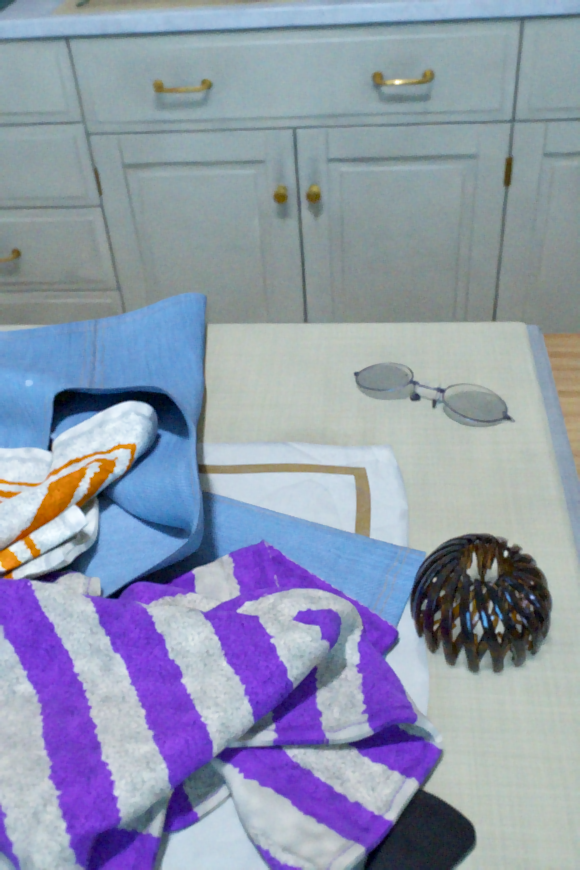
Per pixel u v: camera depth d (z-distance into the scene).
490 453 0.624
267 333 0.769
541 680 0.474
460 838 0.404
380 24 1.505
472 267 1.774
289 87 1.578
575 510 0.578
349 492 0.600
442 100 1.569
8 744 0.431
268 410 0.681
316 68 1.553
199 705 0.426
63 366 0.731
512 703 0.464
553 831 0.410
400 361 0.722
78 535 0.541
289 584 0.530
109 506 0.589
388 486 0.602
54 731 0.428
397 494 0.595
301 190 1.703
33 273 1.869
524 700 0.465
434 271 1.790
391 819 0.407
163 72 1.581
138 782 0.398
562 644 0.492
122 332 0.775
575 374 0.710
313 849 0.387
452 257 1.767
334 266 1.810
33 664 0.468
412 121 1.601
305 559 0.550
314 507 0.591
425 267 1.786
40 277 1.874
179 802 0.424
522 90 1.550
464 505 0.584
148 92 1.606
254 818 0.405
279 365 0.729
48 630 0.472
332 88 1.573
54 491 0.548
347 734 0.435
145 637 0.459
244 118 1.621
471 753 0.443
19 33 1.552
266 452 0.639
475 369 0.707
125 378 0.686
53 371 0.707
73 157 1.698
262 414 0.677
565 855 0.401
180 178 1.713
